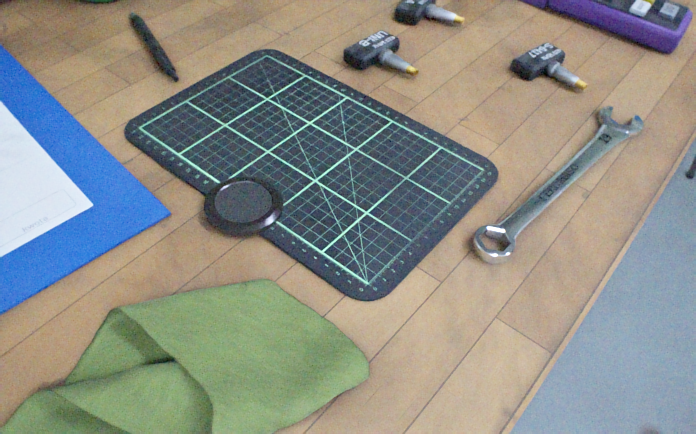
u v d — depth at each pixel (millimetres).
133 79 534
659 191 471
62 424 313
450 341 367
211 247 407
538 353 364
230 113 502
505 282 400
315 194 443
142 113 497
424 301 386
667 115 542
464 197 449
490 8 661
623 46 623
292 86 533
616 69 591
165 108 503
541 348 367
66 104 506
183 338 343
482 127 512
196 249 405
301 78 542
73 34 583
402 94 538
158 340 339
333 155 473
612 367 1382
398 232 422
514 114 528
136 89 524
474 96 543
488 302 388
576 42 622
